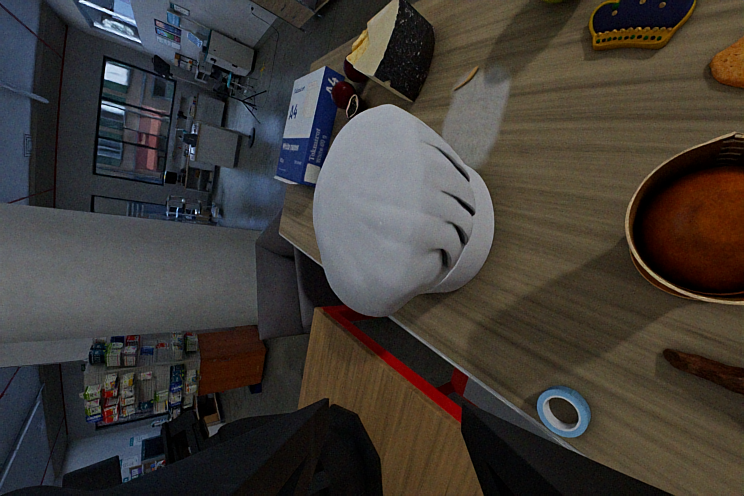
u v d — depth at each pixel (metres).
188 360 2.880
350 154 0.243
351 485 0.430
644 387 0.217
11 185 4.766
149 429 9.932
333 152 0.263
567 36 0.282
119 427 9.438
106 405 2.375
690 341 0.196
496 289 0.334
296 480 0.062
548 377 0.279
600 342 0.246
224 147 5.717
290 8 2.884
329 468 0.425
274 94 4.177
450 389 1.161
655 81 0.221
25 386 5.719
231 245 2.038
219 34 4.989
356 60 0.475
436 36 0.438
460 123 0.392
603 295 0.248
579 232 0.268
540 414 0.269
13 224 1.292
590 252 0.259
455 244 0.261
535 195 0.304
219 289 1.901
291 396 2.867
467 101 0.384
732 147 0.122
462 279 0.344
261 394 3.656
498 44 0.349
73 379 8.142
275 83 4.192
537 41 0.308
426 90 0.449
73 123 6.536
